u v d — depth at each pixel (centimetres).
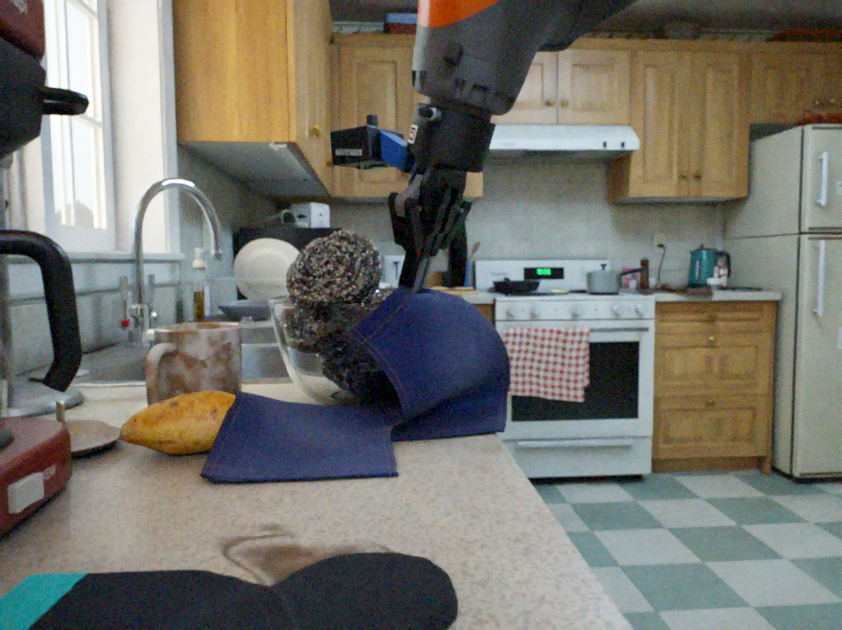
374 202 364.3
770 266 333.5
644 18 354.6
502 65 55.5
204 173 206.7
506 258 372.2
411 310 61.9
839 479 318.8
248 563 35.2
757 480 323.2
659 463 332.2
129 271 141.7
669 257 379.5
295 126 179.8
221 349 62.9
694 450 326.3
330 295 62.7
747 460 335.7
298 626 26.9
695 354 322.9
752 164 348.2
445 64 55.4
